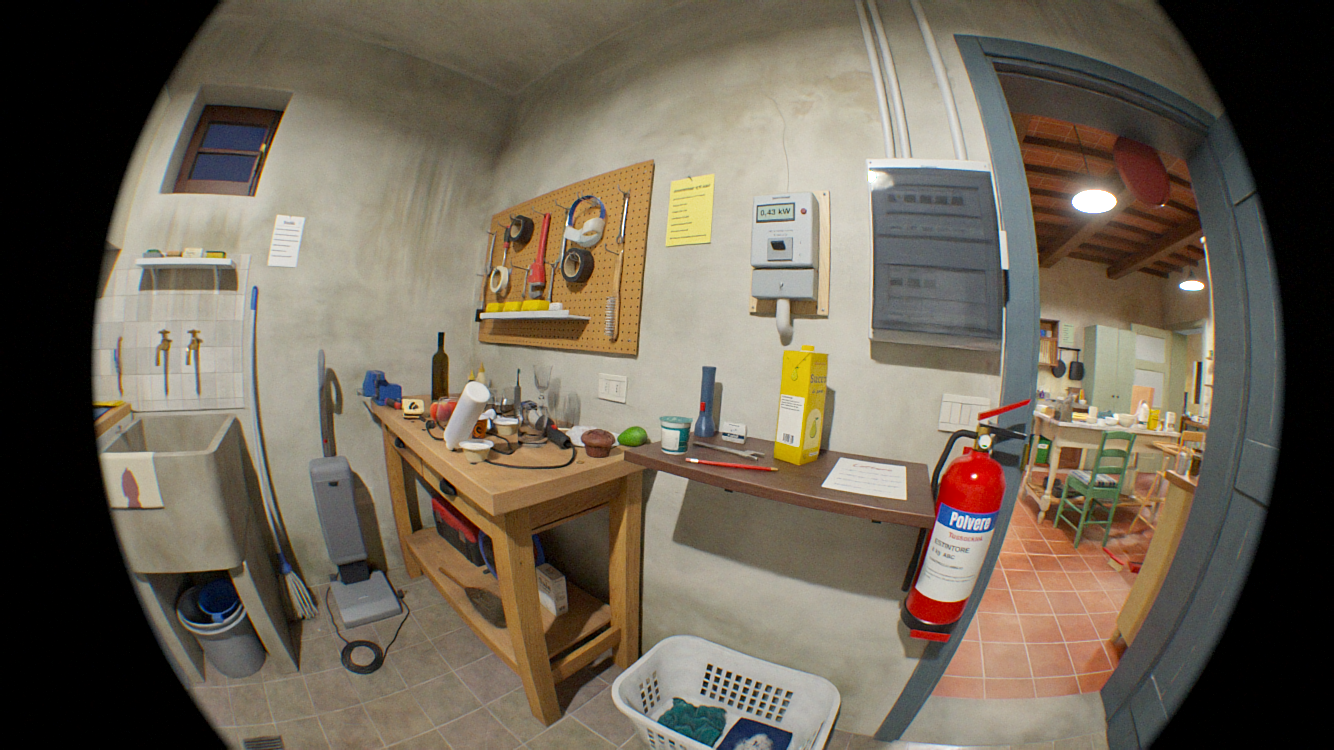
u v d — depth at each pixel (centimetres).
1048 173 181.1
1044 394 359.6
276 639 42.5
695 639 100.2
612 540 107.2
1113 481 139.2
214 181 45.7
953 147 63.2
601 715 84.3
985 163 56.7
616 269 112.7
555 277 131.7
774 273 84.7
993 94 54.6
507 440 97.4
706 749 56.4
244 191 63.7
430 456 80.9
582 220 124.4
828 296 83.3
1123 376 256.4
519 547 72.3
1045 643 81.4
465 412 75.5
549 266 133.8
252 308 72.5
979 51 53.2
